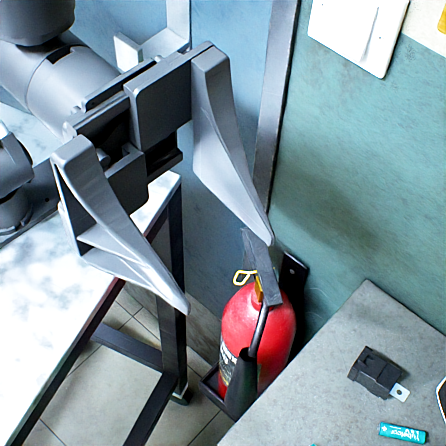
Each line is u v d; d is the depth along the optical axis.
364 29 0.576
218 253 1.202
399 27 0.561
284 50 0.676
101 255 0.419
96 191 0.359
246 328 0.924
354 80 0.643
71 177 0.344
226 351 1.002
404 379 0.768
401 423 0.740
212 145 0.414
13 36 0.388
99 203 0.362
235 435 0.727
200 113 0.403
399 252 0.766
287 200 0.862
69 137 0.371
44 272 0.815
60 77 0.401
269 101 0.747
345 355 0.782
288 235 0.917
